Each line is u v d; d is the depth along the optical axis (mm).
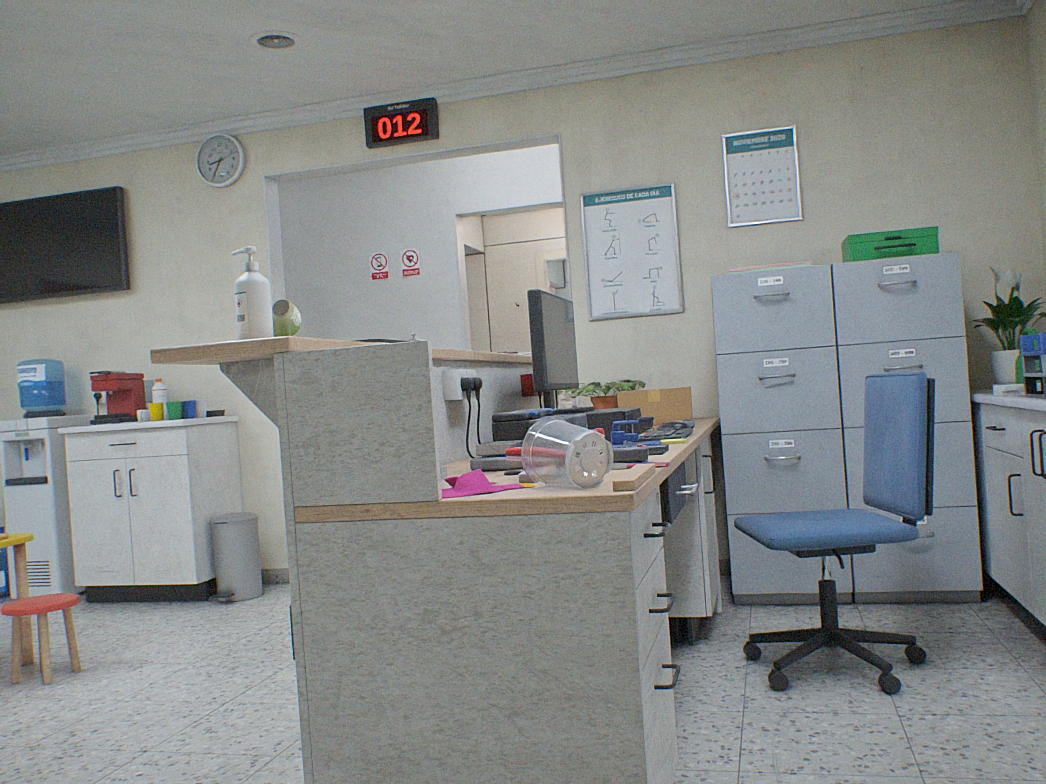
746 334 3681
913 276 3523
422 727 1636
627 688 1544
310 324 6282
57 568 4834
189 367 5018
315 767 1690
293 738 2593
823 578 2871
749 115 4263
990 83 4009
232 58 4039
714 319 3711
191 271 5003
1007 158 3998
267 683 3132
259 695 3006
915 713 2451
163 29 3682
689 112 4330
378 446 1646
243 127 4870
